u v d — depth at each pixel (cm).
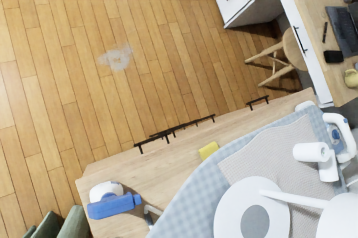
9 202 103.5
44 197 110.1
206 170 46.3
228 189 46.6
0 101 110.4
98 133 127.5
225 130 73.6
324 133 63.7
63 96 123.7
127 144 133.0
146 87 145.3
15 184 106.1
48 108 119.3
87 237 83.8
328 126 80.6
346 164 81.4
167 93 150.4
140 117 139.7
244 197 46.8
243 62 183.1
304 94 93.1
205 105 160.5
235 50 182.3
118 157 91.0
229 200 45.3
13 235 101.4
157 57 152.8
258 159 52.2
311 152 51.7
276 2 163.1
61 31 130.1
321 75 119.6
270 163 53.3
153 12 158.6
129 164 59.2
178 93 153.7
